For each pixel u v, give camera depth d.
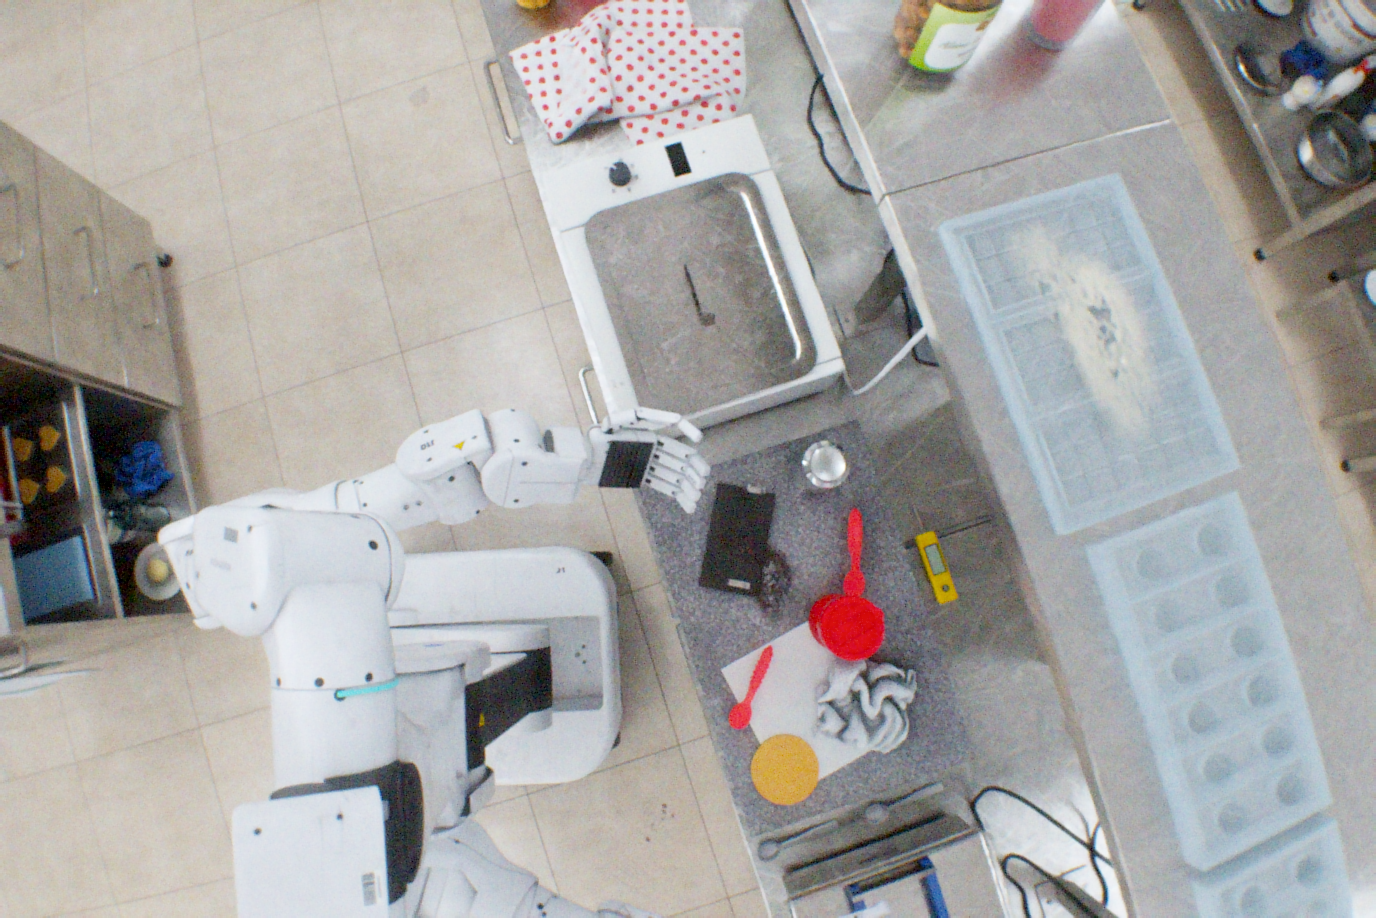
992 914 0.989
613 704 1.639
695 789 1.966
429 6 2.291
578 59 1.251
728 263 1.088
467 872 0.853
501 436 0.856
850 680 1.058
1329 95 1.947
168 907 1.901
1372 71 2.026
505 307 2.149
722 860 1.940
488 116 2.235
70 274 1.600
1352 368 2.145
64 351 1.517
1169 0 2.324
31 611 1.502
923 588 1.156
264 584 0.580
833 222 1.240
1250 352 0.624
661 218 1.097
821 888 0.986
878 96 0.654
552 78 1.271
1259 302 2.172
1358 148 1.955
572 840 1.945
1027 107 0.654
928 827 1.078
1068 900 1.046
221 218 2.186
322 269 2.163
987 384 0.617
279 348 2.129
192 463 2.079
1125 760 0.575
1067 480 0.606
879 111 0.652
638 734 1.985
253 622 0.587
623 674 2.007
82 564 1.518
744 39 1.288
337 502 0.847
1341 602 0.593
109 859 1.916
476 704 1.036
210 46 2.274
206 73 2.259
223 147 2.220
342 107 2.239
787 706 1.108
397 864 0.595
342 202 2.193
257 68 2.260
